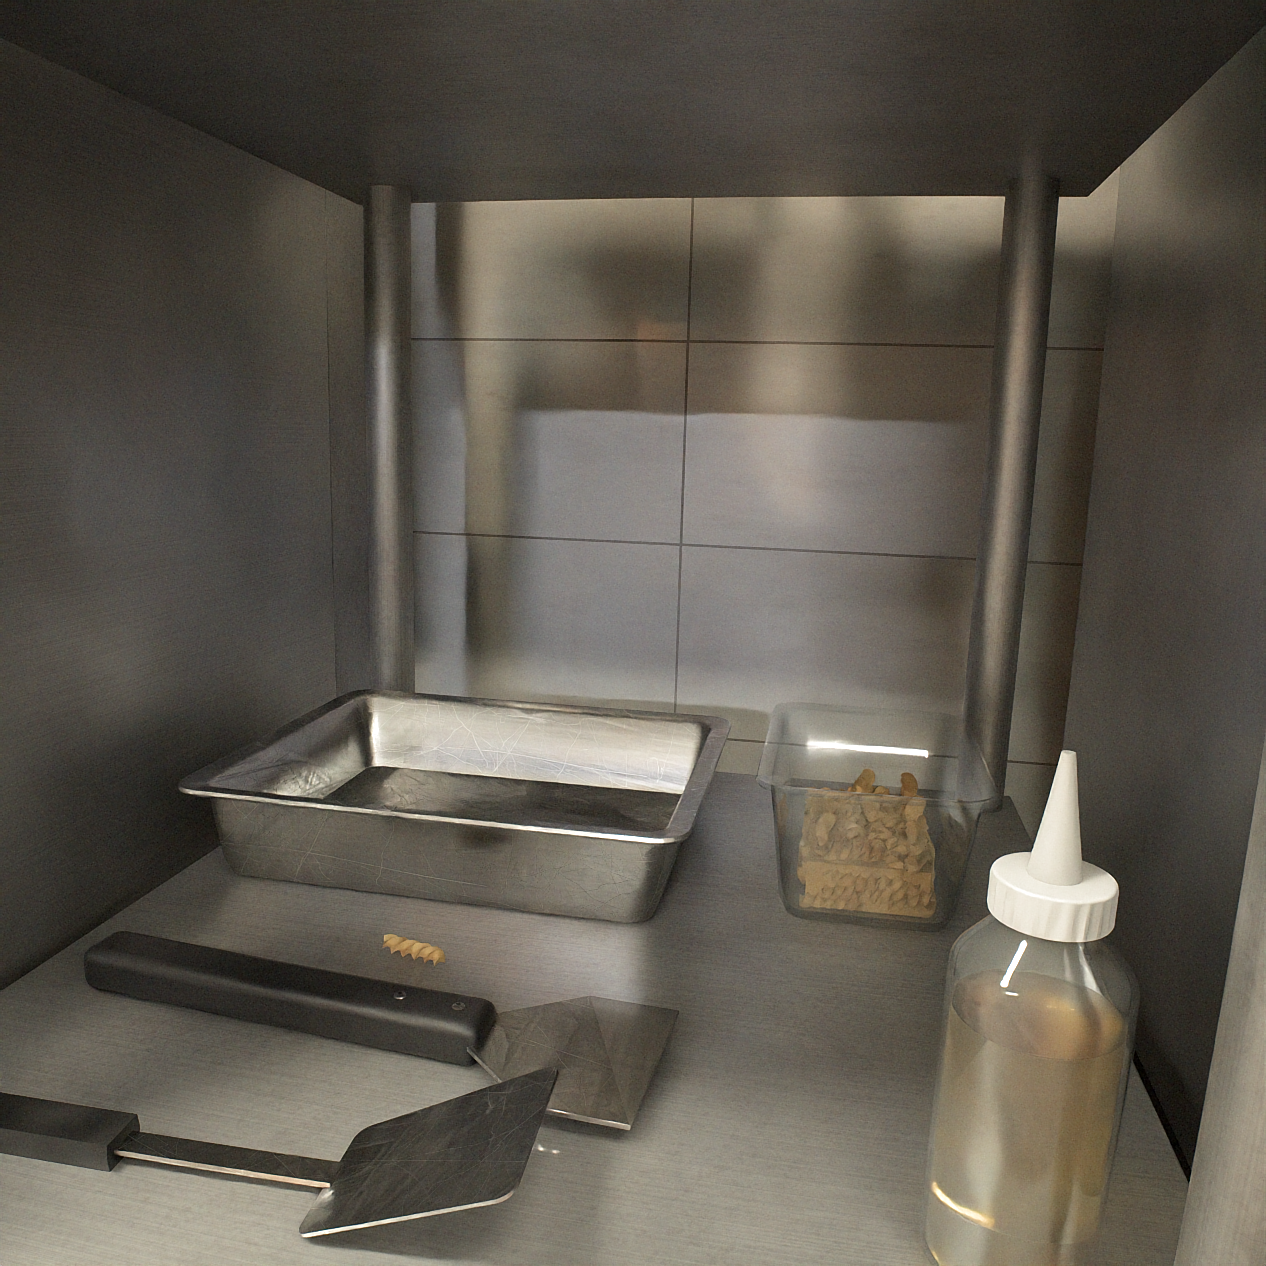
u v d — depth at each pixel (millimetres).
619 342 1023
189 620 740
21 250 560
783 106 589
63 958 548
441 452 1079
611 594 1071
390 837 622
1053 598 988
